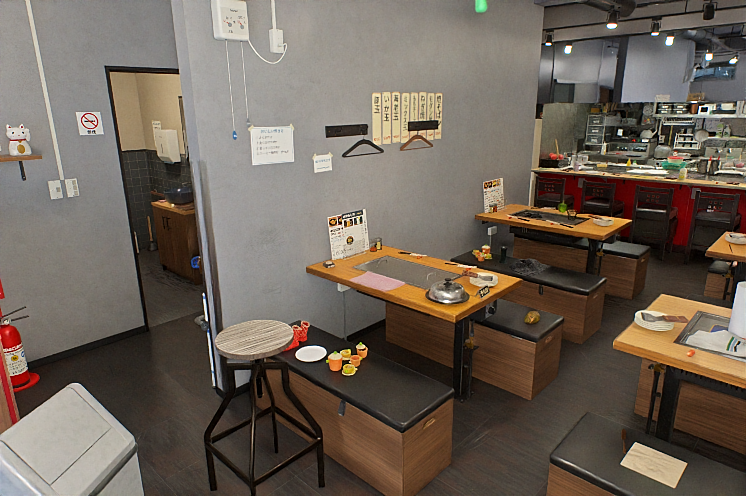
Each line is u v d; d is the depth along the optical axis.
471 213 4.648
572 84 6.150
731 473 1.787
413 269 3.155
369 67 3.350
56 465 1.429
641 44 5.553
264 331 2.134
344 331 3.652
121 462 1.598
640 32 5.570
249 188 2.839
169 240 5.084
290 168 3.024
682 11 5.268
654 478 1.763
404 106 3.679
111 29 3.372
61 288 3.441
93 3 3.269
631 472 1.793
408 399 2.249
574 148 9.034
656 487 1.724
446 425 2.352
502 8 4.391
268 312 3.106
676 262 5.448
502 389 3.083
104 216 3.557
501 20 4.415
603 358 3.440
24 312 3.306
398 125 3.669
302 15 2.886
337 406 2.370
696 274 5.067
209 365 3.416
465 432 2.686
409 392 2.302
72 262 3.461
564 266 4.793
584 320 3.581
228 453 2.550
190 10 2.414
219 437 2.277
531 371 2.912
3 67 2.992
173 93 5.248
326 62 3.076
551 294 3.712
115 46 3.409
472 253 4.381
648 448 1.914
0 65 2.980
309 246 3.253
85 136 3.376
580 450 1.909
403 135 3.731
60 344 3.502
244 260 2.904
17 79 3.051
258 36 2.705
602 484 1.765
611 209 5.766
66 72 3.229
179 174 5.553
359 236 3.528
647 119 7.957
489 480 2.345
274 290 3.108
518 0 4.558
